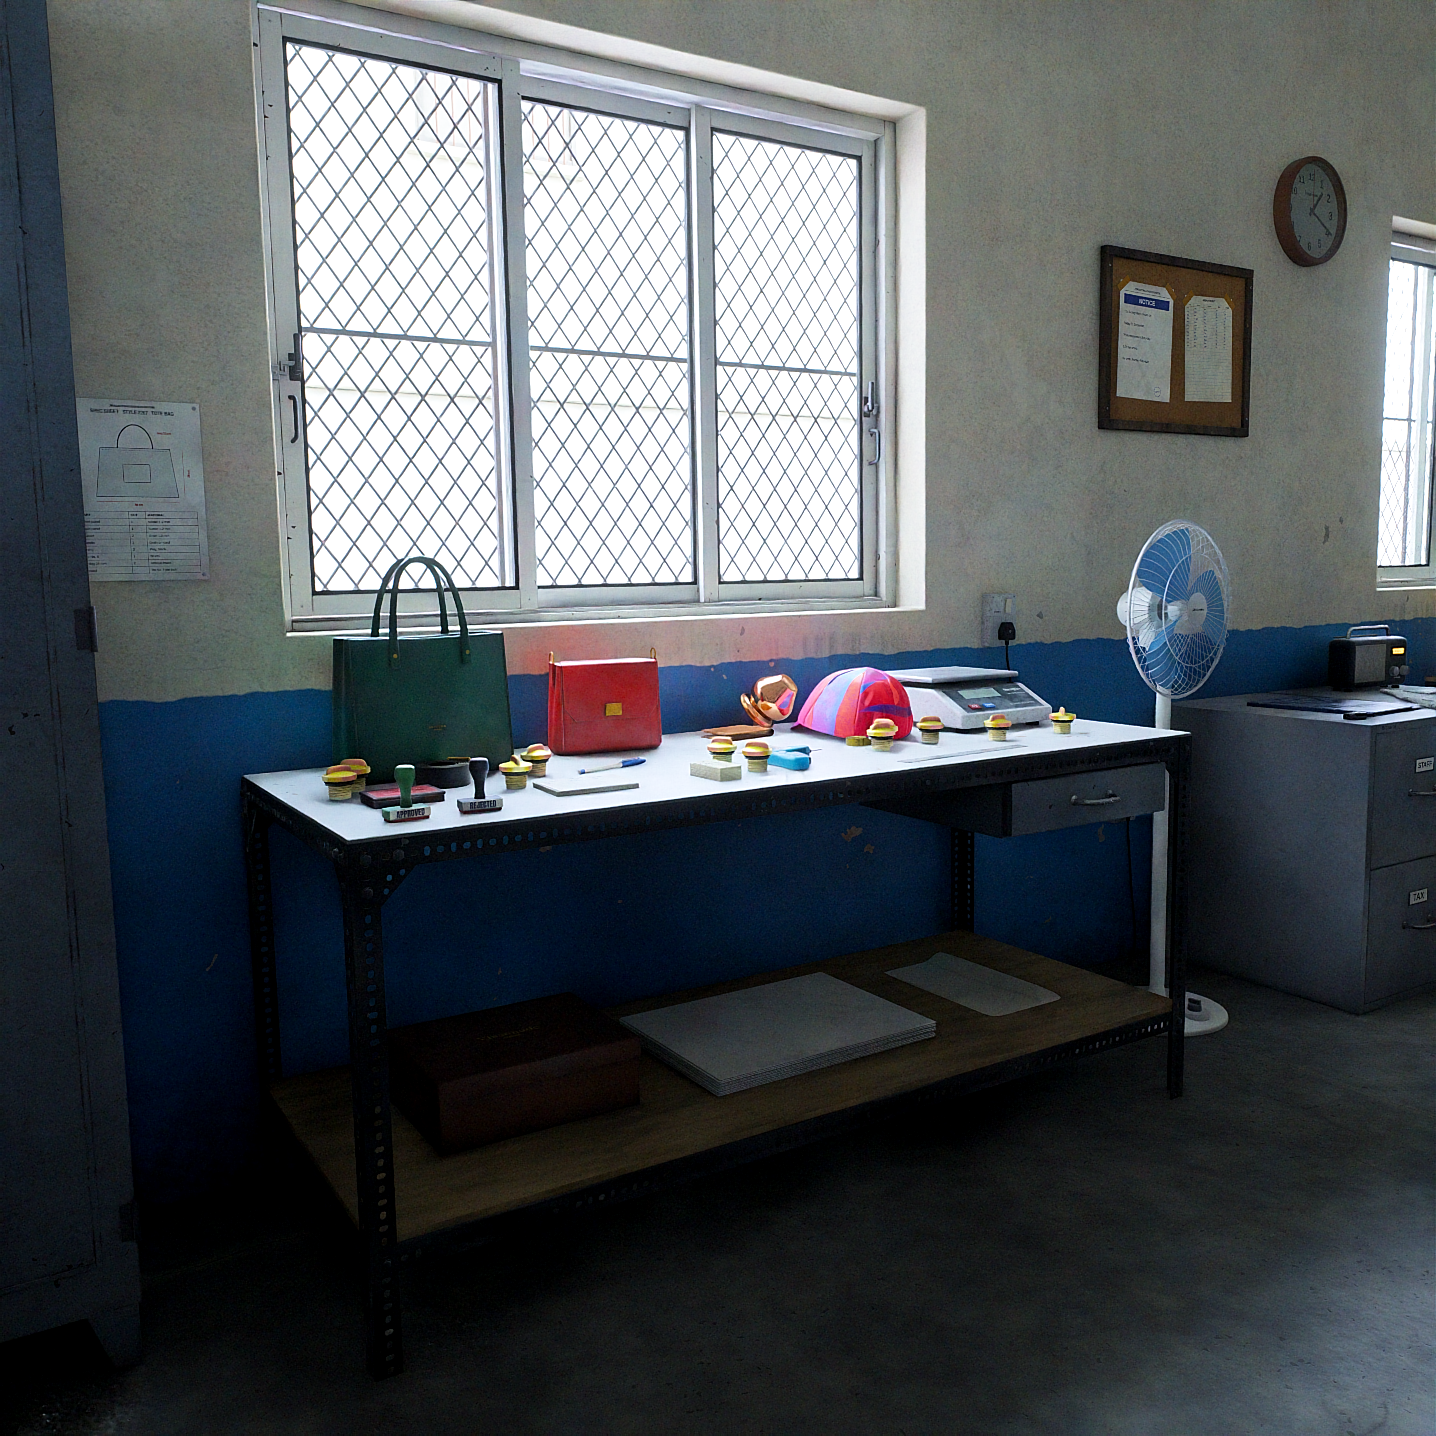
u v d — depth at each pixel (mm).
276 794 2002
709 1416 1651
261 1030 2223
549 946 2585
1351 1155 2340
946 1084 2258
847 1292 1928
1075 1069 2761
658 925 2718
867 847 3006
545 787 1977
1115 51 3204
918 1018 2445
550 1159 1950
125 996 2166
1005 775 2268
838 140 2949
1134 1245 2046
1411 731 3067
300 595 2368
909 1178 2283
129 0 2036
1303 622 3832
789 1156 2377
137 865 2157
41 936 1647
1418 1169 2282
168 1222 2174
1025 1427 1619
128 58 2043
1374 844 3026
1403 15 3827
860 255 3015
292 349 2321
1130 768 2442
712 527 2862
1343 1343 1781
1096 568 3335
